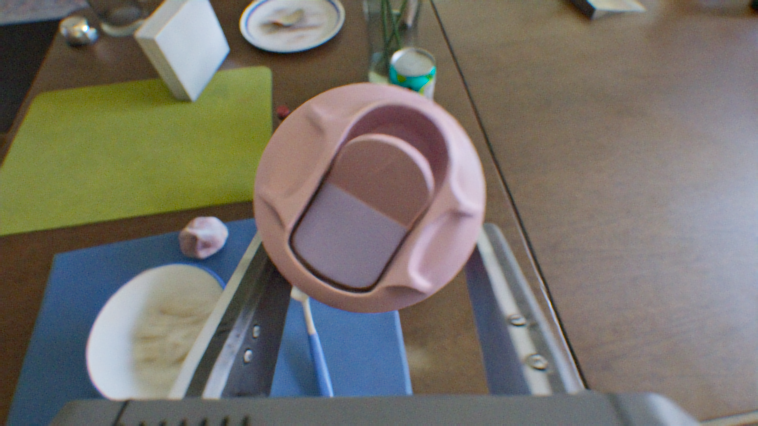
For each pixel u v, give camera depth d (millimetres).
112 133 606
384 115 87
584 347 422
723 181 533
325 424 51
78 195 544
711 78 642
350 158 78
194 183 550
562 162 557
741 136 575
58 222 521
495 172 550
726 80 639
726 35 702
